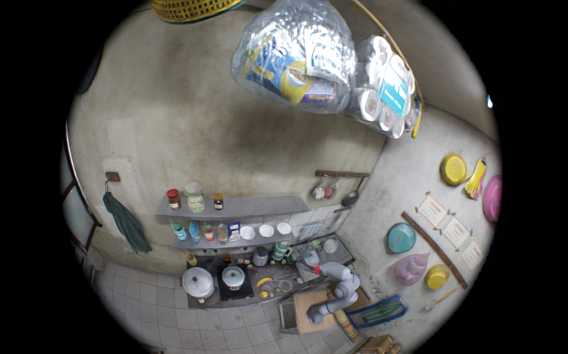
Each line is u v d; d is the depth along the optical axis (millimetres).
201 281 660
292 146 770
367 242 1247
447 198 498
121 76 182
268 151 732
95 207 309
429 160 685
